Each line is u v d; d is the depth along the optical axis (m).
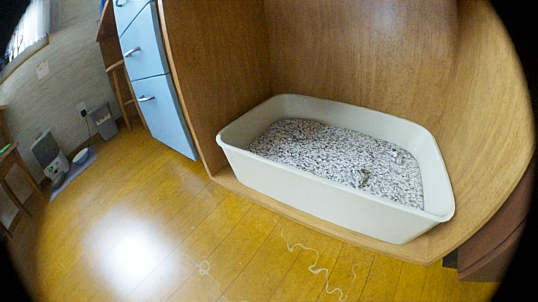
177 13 0.229
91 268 0.218
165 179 0.495
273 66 0.539
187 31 0.266
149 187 0.470
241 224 0.357
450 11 0.109
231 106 0.453
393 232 0.220
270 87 0.585
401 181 0.295
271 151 0.437
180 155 0.594
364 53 0.351
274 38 0.471
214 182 0.470
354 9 0.288
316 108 0.524
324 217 0.314
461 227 0.121
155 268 0.264
